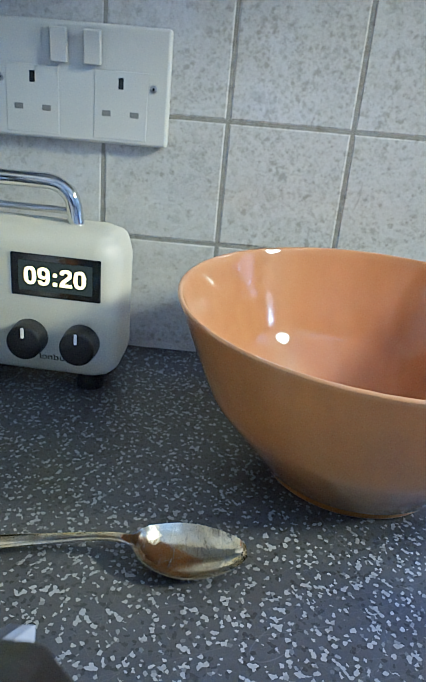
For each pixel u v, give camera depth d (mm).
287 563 327
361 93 473
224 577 314
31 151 506
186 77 477
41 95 479
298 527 354
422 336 466
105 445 414
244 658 271
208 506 364
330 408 278
